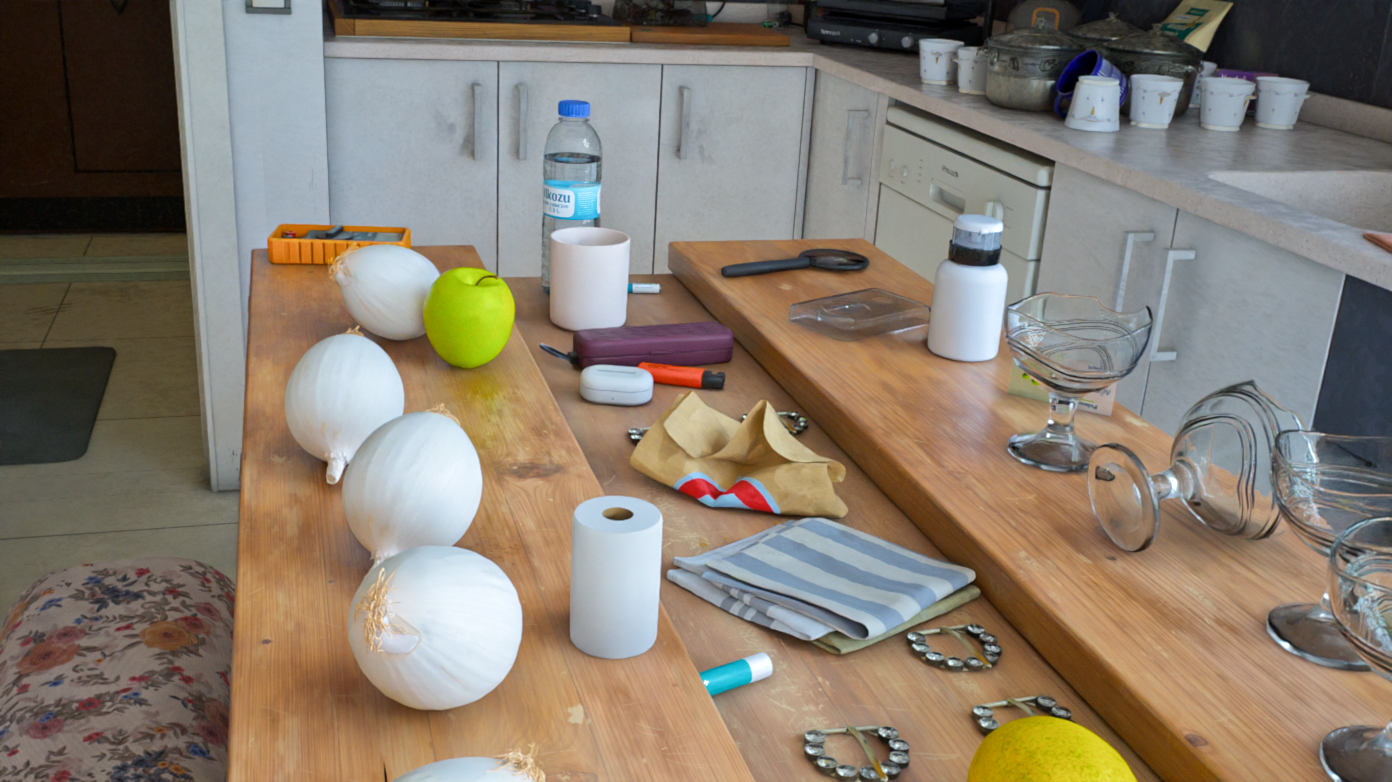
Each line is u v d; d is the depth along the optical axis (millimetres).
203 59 2556
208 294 2709
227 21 2558
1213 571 879
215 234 2672
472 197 2909
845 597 859
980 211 2318
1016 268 2220
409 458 795
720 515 1000
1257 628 813
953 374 1214
